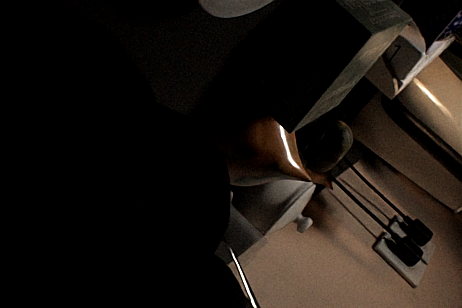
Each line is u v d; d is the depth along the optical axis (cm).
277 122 45.5
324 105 42.6
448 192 80.5
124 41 25.4
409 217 106.4
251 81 41.2
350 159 113.3
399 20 41.1
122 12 23.6
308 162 78.2
